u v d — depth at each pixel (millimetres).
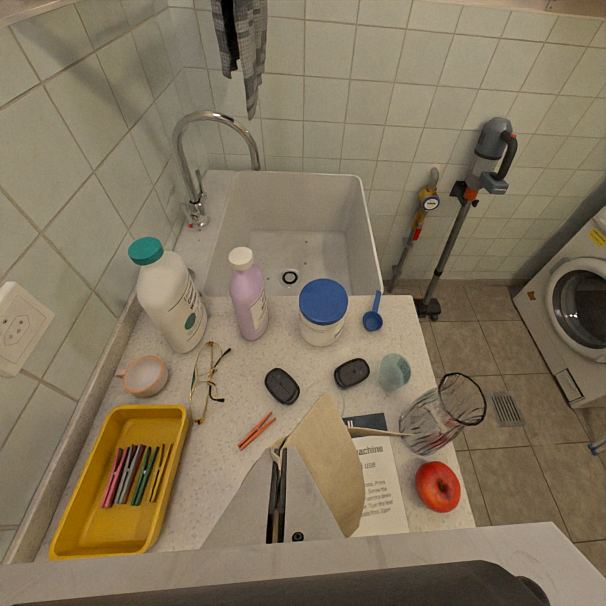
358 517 235
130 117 633
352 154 1165
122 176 608
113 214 582
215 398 561
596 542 1128
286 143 1113
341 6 823
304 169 1201
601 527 1159
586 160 1260
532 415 1416
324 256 1273
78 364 497
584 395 1365
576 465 1293
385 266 1715
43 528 419
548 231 1583
